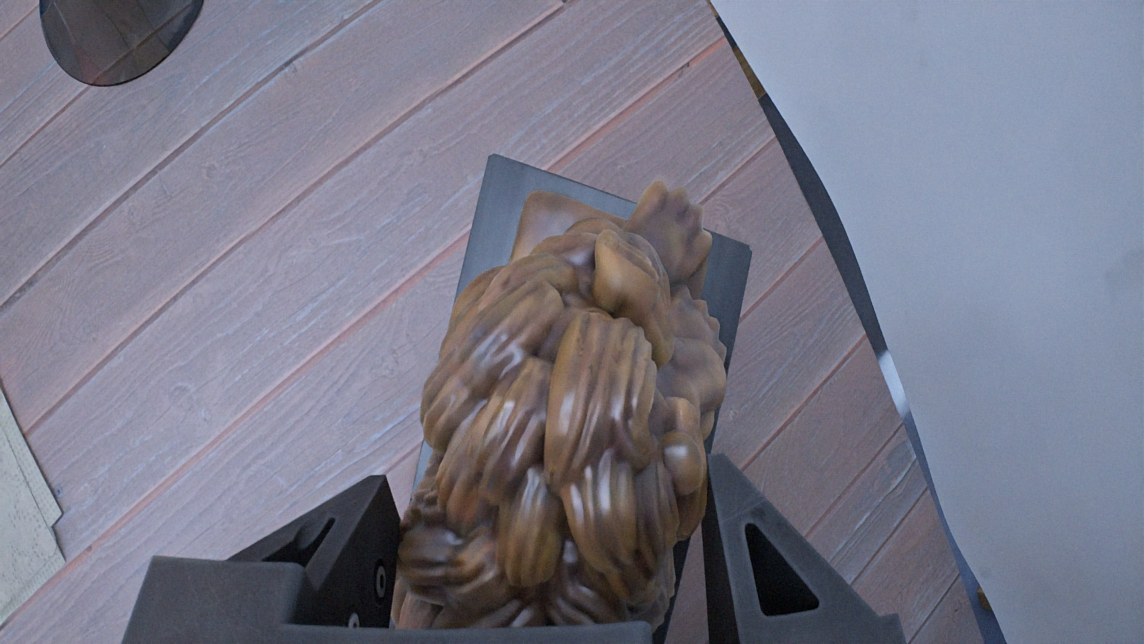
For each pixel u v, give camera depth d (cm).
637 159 29.3
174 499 24.3
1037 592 26.9
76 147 24.4
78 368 23.8
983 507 28.0
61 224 24.1
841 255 123.3
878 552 30.3
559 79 28.9
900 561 30.6
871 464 30.6
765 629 10.7
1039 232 20.1
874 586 30.2
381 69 27.4
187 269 25.1
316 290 26.2
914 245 26.9
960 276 24.7
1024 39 17.6
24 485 22.5
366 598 12.2
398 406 26.5
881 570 30.3
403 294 26.9
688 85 30.1
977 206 22.6
